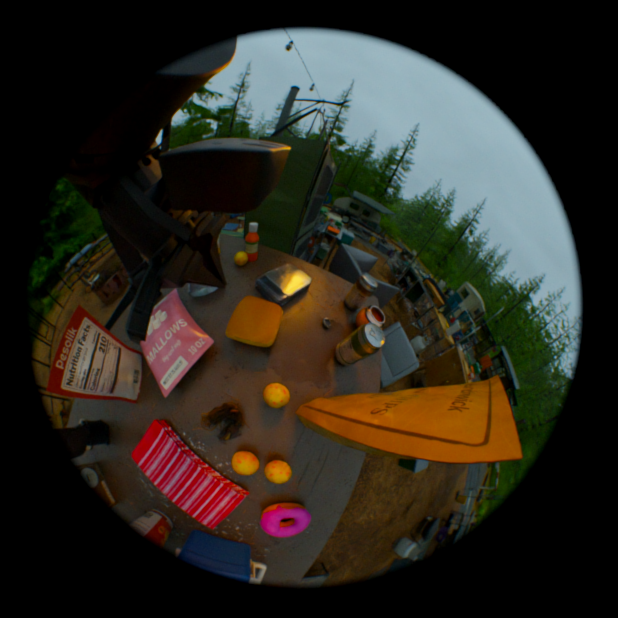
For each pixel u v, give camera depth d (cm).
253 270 40.7
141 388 9.3
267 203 44.4
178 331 16.7
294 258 51.2
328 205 930.9
